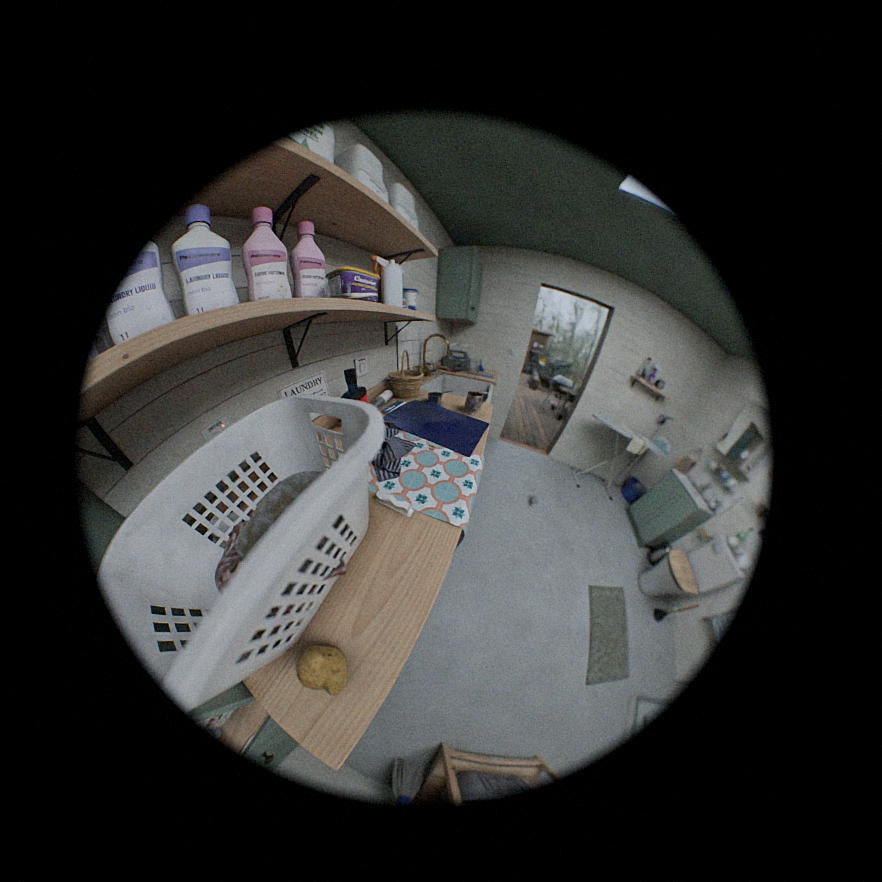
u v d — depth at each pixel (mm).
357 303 287
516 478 1640
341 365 577
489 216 405
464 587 891
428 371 1245
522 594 810
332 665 105
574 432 1557
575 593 724
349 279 279
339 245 273
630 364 785
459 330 1489
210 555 151
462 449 530
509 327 1253
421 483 423
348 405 238
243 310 108
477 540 1150
